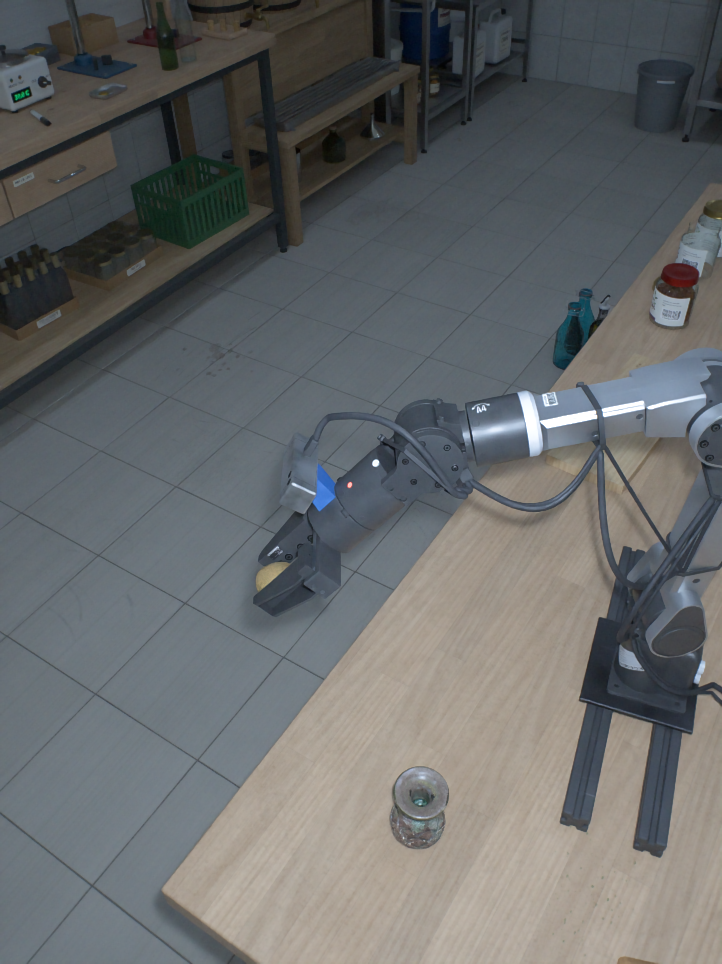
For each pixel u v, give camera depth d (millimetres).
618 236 3661
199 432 2779
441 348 3083
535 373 2949
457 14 4839
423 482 720
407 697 1033
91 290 3093
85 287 3111
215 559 2364
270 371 3017
